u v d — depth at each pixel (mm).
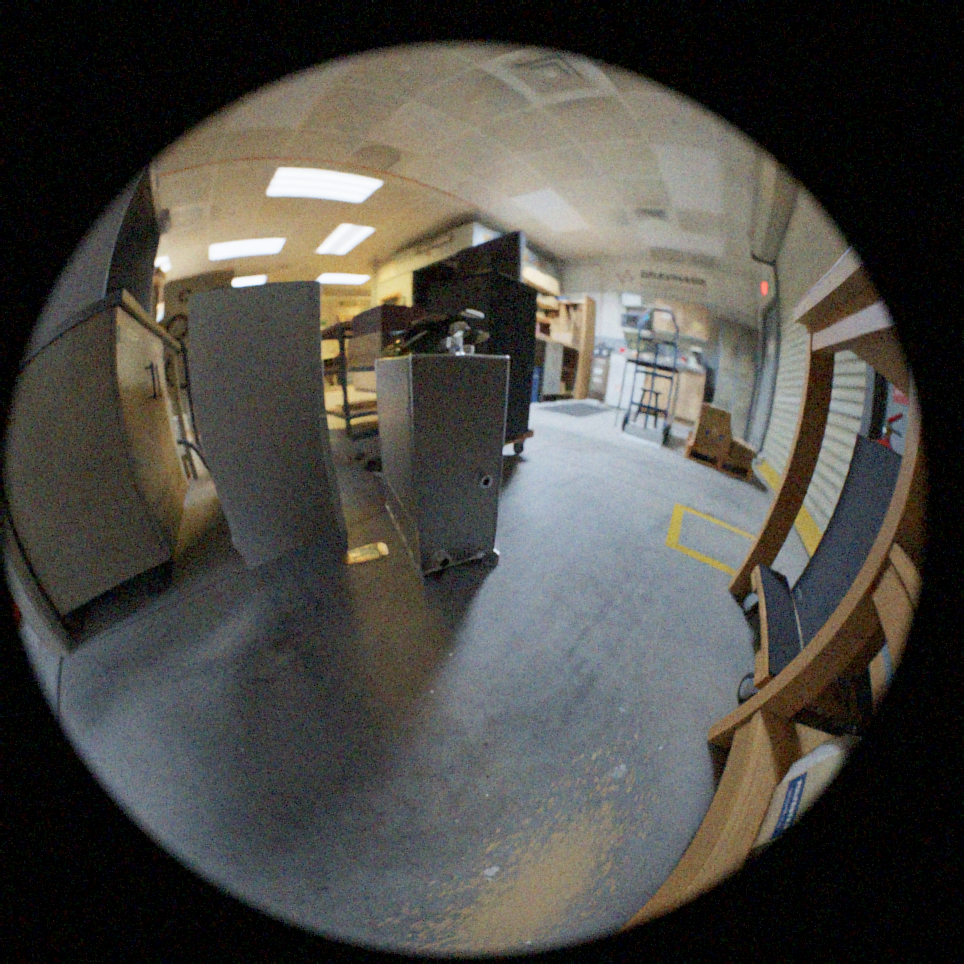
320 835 149
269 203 1270
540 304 3544
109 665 197
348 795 229
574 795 234
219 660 384
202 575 592
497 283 878
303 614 549
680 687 368
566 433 2078
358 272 4460
